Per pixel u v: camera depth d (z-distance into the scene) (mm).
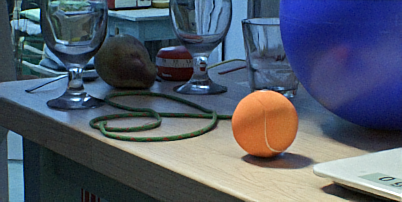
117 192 1277
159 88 1436
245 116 1035
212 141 1129
